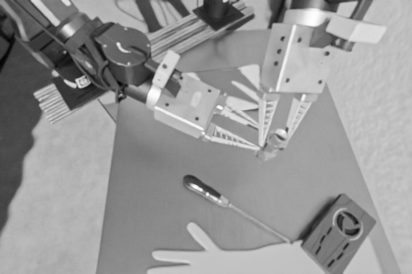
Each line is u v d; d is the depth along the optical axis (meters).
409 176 0.414
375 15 0.474
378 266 0.409
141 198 0.463
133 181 0.479
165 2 0.794
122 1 0.756
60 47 0.441
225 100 0.344
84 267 1.144
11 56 1.799
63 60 0.467
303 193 0.471
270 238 0.431
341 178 0.487
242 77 0.600
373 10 0.479
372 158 0.499
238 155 0.509
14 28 0.394
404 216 0.428
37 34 0.405
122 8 0.778
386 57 0.452
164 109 0.304
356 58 0.534
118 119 0.548
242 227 0.439
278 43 0.269
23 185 1.330
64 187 1.328
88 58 0.306
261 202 0.462
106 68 0.280
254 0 0.872
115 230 0.435
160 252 0.416
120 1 0.754
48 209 1.270
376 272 0.405
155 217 0.446
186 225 0.440
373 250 0.421
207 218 0.446
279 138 0.342
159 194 0.467
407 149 0.416
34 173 1.364
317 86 0.287
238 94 0.579
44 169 1.376
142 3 0.778
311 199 0.465
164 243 0.425
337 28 0.209
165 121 0.337
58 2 0.284
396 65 0.431
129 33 0.264
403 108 0.420
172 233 0.433
